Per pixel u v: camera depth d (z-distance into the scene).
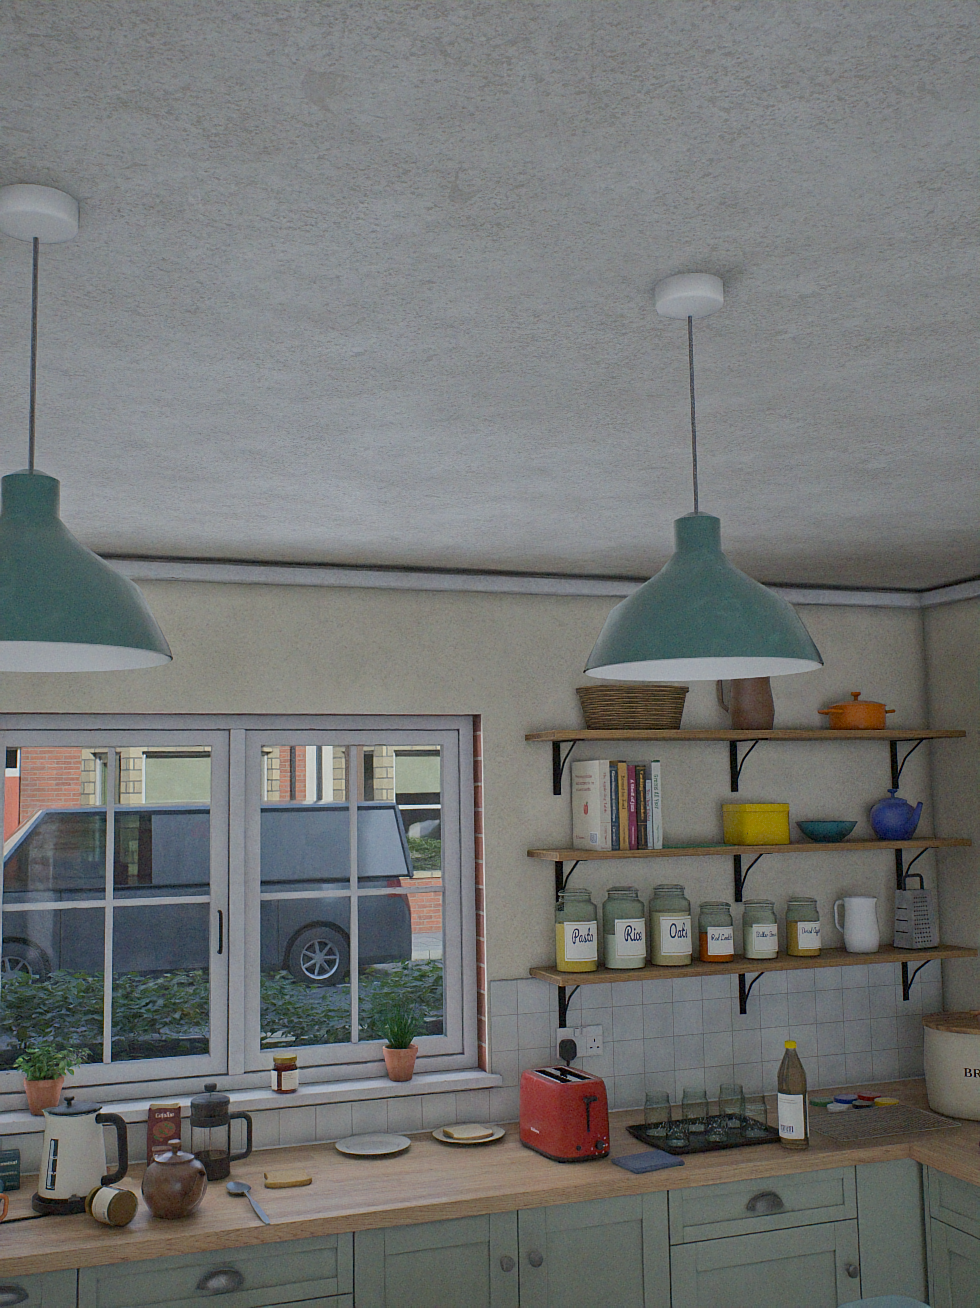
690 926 3.768
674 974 3.654
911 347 1.930
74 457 2.471
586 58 1.153
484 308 1.745
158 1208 2.883
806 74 1.185
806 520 3.171
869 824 4.208
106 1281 2.775
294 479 2.672
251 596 3.610
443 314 1.765
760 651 1.491
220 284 1.648
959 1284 3.292
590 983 3.567
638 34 1.118
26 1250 2.714
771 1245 3.298
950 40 1.135
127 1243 2.752
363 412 2.212
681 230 1.512
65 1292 2.739
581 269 1.620
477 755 3.836
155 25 1.093
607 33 1.116
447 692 3.773
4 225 1.396
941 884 4.250
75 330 1.801
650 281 1.662
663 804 3.968
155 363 1.944
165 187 1.384
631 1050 3.839
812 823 3.939
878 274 1.652
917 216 1.486
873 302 1.748
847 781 4.197
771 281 1.669
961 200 1.447
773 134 1.293
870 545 3.516
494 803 3.786
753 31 1.117
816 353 1.950
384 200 1.423
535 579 3.849
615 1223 3.172
